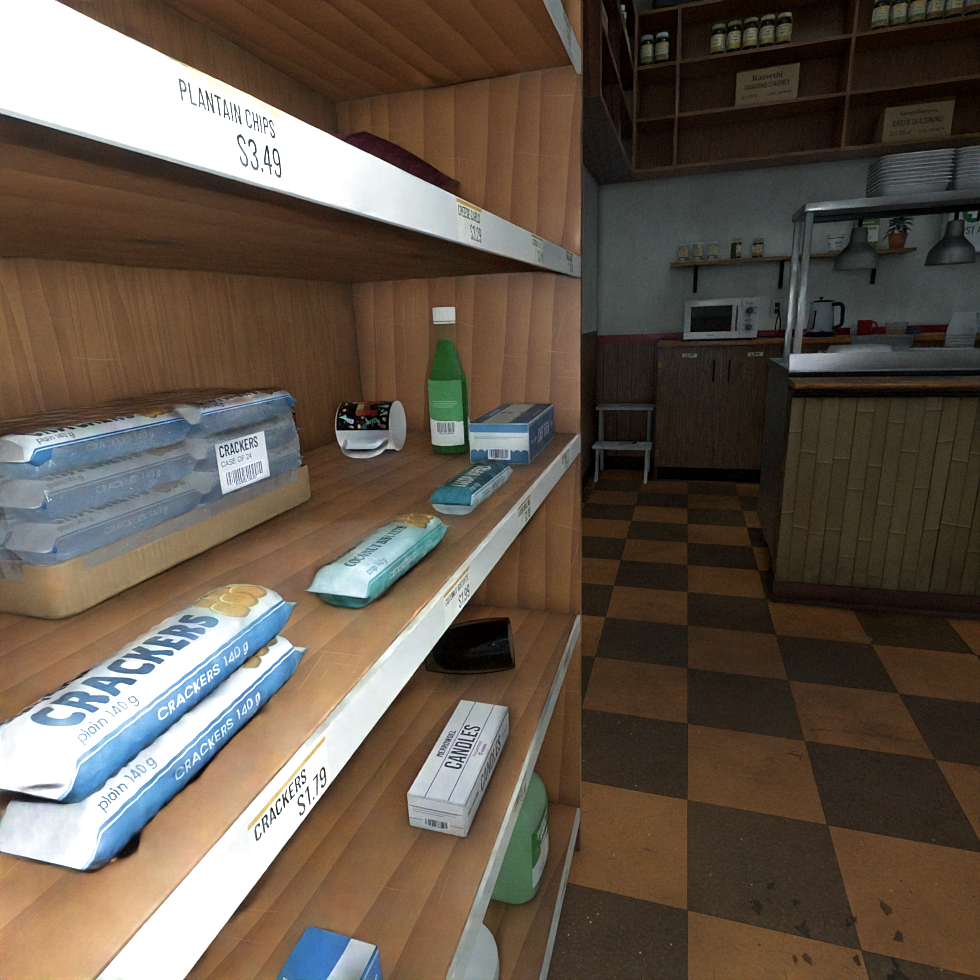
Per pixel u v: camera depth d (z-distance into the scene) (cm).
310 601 48.8
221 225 45.6
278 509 70.6
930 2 332.3
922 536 231.0
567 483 116.1
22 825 24.8
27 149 25.1
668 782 157.9
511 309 110.5
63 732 24.2
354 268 86.3
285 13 77.5
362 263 79.5
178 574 55.3
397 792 78.3
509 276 109.0
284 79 96.1
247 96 25.4
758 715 182.3
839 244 382.9
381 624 44.6
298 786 31.1
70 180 30.5
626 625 237.7
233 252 62.2
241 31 81.7
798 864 133.2
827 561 243.1
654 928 120.7
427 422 121.2
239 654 32.7
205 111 23.2
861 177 380.8
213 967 57.8
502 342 112.6
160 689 27.7
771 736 173.1
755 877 130.6
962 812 144.9
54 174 29.2
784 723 178.3
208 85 23.3
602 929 121.0
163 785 27.3
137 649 29.9
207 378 83.3
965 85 341.8
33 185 31.2
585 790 156.4
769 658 211.3
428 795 71.4
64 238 48.7
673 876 131.6
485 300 111.4
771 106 363.8
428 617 46.7
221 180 31.8
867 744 168.4
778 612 242.8
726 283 418.2
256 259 69.6
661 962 114.4
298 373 102.9
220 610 33.7
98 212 38.8
